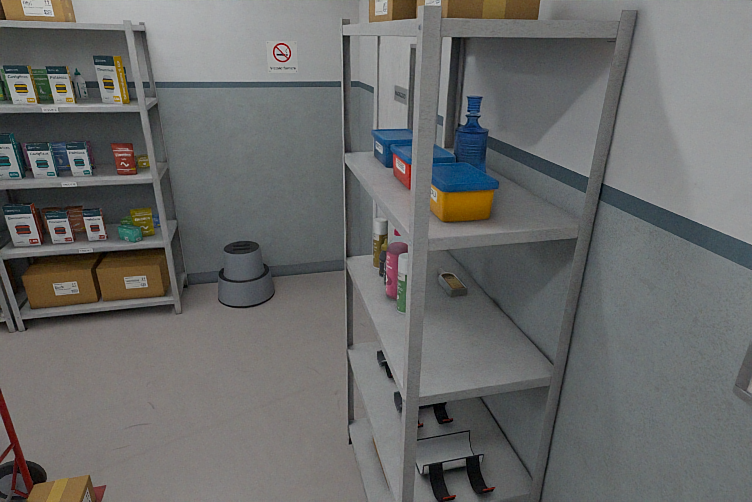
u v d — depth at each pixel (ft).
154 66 10.744
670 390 3.286
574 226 3.824
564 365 4.380
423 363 4.545
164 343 10.429
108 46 10.405
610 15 3.537
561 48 4.112
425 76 3.081
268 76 11.367
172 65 10.818
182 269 12.629
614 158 3.607
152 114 11.099
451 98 6.204
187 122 11.335
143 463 7.542
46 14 8.930
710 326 2.947
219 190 12.109
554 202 4.382
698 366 3.055
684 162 3.027
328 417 8.469
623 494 3.835
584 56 3.840
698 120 2.911
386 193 4.554
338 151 12.443
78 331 10.816
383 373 6.684
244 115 11.571
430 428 5.762
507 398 5.608
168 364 9.773
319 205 12.882
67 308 10.944
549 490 4.896
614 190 3.633
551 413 4.585
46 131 10.742
